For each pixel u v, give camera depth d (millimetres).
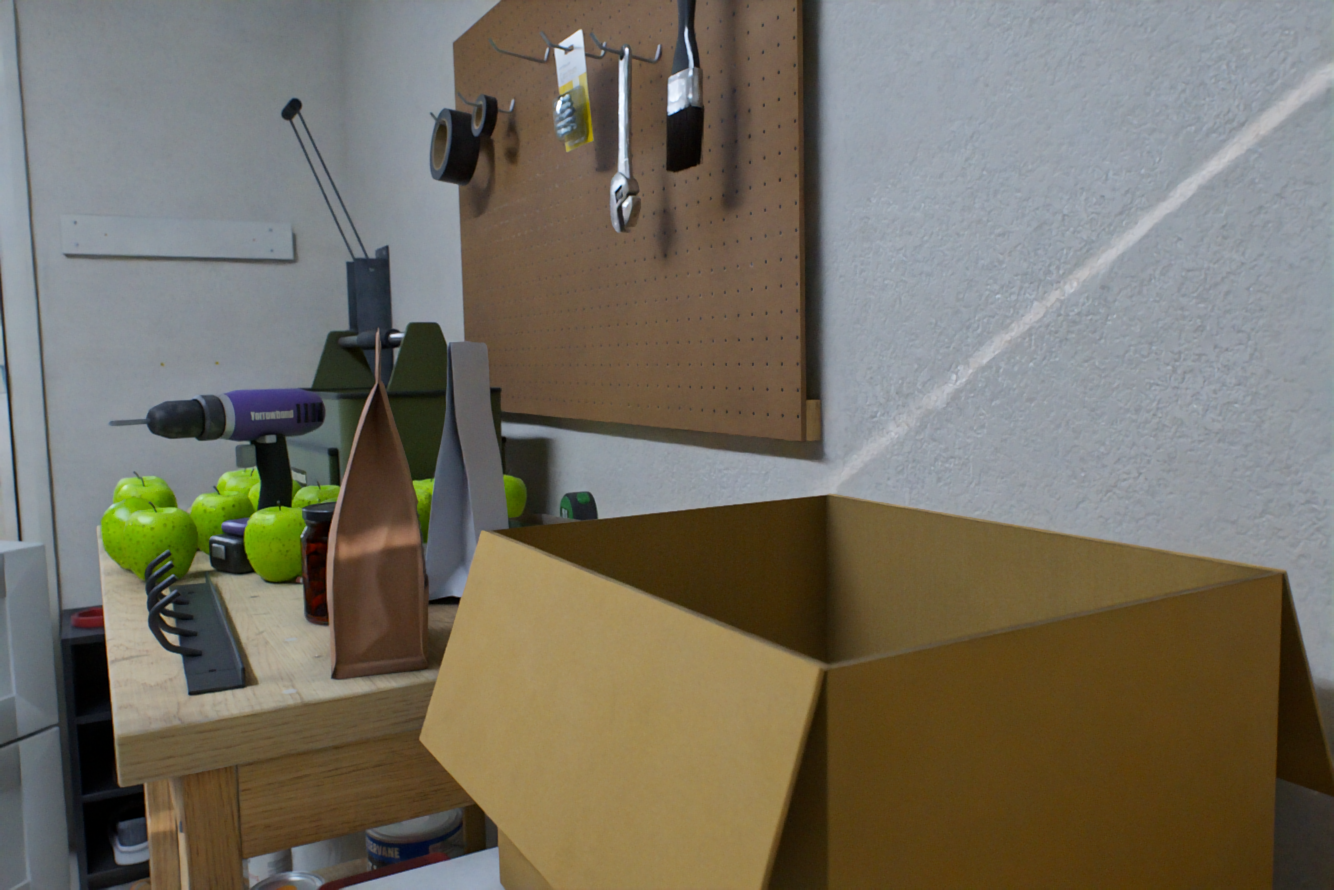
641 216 1247
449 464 1047
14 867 2050
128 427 2442
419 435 1450
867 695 399
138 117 2409
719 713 430
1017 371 793
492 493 1091
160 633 851
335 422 1419
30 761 2072
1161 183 679
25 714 2060
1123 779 479
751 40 1026
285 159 2573
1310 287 601
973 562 718
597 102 1331
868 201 929
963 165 828
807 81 994
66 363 2370
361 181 2537
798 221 978
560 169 1444
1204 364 661
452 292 1975
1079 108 730
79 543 2408
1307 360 605
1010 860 445
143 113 2413
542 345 1540
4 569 2018
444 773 851
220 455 2545
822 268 992
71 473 2390
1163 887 500
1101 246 721
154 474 2476
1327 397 596
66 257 2356
